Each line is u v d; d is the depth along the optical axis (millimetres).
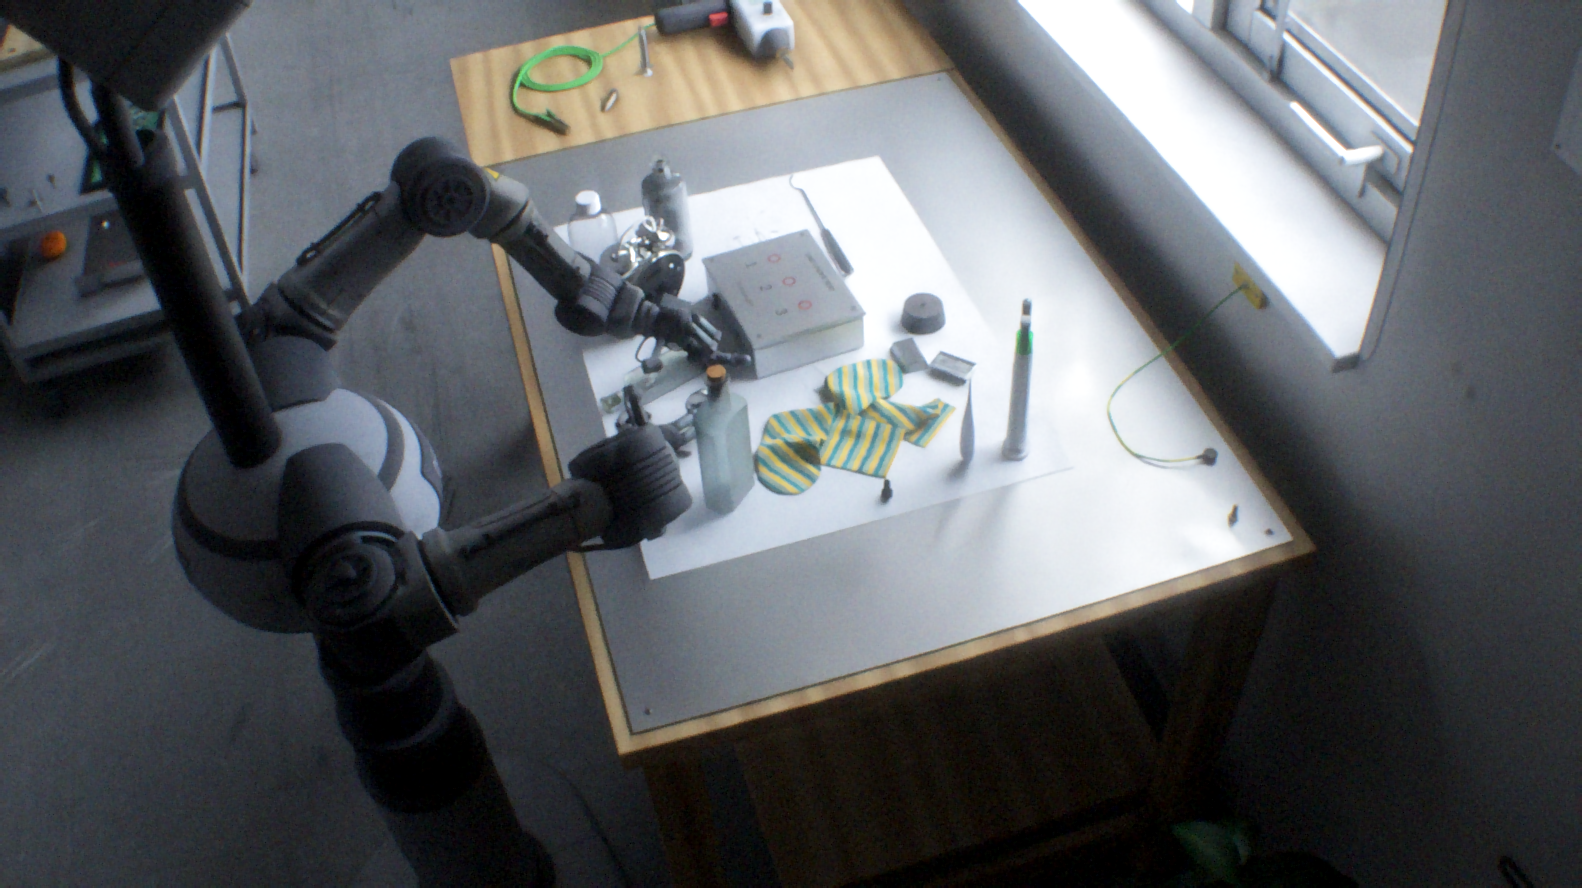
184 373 2969
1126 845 2058
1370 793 1558
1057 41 1861
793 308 1665
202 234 3001
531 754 2239
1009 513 1497
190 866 2099
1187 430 1568
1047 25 1892
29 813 2170
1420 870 1471
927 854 1837
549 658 2376
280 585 1144
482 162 2037
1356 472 1450
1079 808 1871
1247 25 1714
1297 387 1534
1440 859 1424
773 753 1967
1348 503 1481
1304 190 1594
